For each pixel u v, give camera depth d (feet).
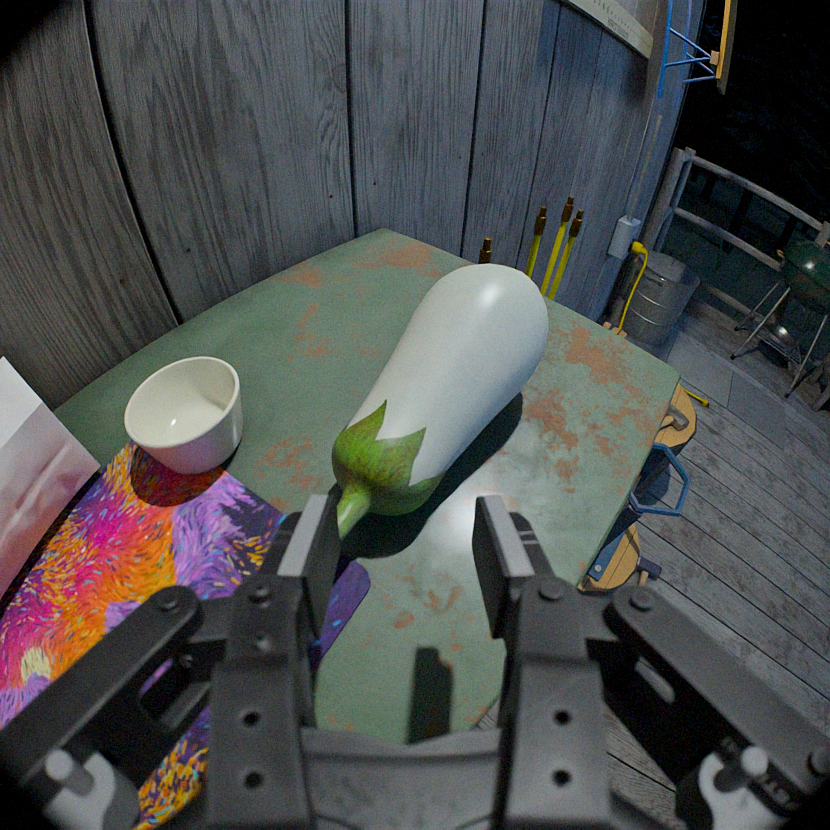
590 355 0.880
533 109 1.530
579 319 0.978
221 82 0.610
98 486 0.587
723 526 3.664
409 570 0.545
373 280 1.058
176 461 0.561
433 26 0.870
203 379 0.692
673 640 0.170
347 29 0.724
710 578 3.265
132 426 0.557
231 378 0.659
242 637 0.180
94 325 0.723
